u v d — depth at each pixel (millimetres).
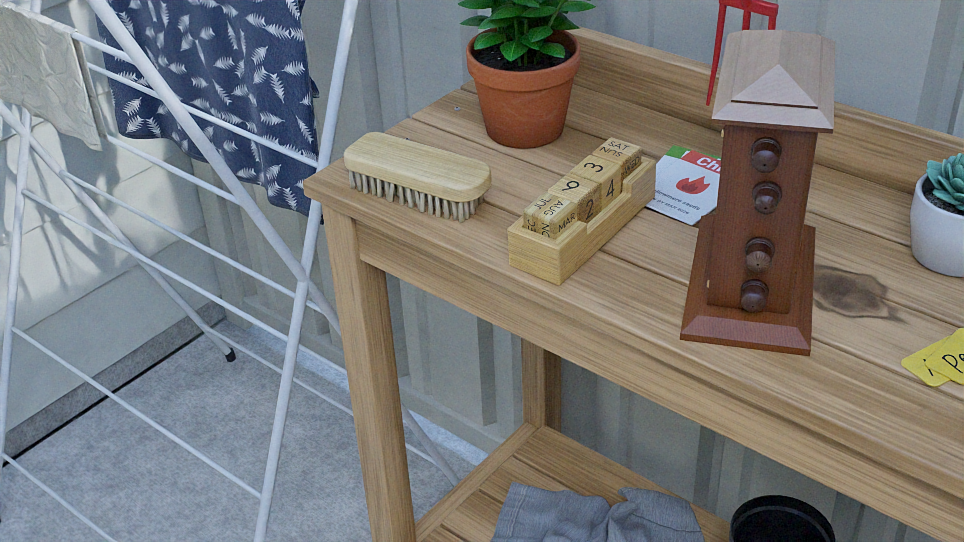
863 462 869
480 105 1180
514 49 1099
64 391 2007
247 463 1942
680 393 964
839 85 1150
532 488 1541
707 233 1018
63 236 1896
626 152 1043
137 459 1961
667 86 1209
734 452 1519
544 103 1139
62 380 1996
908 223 1043
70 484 1921
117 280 2022
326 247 1920
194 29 1446
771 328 909
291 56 1336
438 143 1194
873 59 1113
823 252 1014
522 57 1157
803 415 863
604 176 1015
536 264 993
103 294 2008
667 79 1204
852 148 1102
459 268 1077
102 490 1907
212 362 2156
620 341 980
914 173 1072
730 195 866
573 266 999
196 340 2210
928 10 1053
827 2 1116
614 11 1286
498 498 1540
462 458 1930
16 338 1899
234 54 1418
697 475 1596
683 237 1041
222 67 1440
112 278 1999
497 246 1042
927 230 960
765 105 815
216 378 2119
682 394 963
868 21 1097
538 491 1538
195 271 2155
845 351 913
